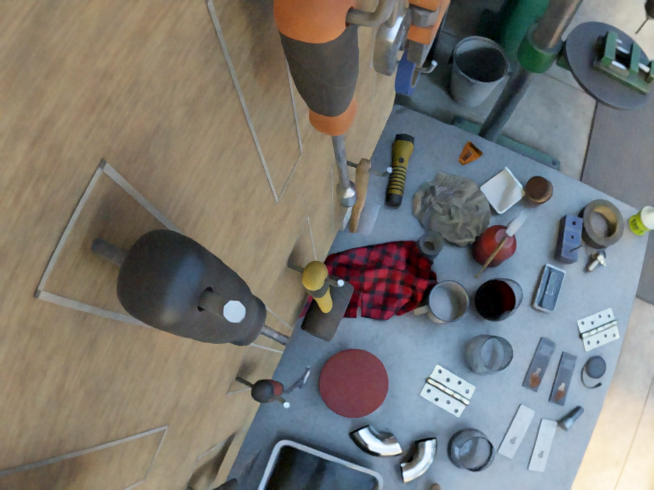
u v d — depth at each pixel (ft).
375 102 2.327
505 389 3.384
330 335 2.606
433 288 3.325
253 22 0.710
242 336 0.723
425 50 1.701
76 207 0.482
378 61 1.195
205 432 1.577
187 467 1.508
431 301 3.555
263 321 0.773
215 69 0.664
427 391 3.399
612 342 3.441
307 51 0.630
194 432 1.419
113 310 0.653
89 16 0.380
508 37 6.677
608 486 5.593
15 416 0.484
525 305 3.539
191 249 0.500
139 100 0.520
